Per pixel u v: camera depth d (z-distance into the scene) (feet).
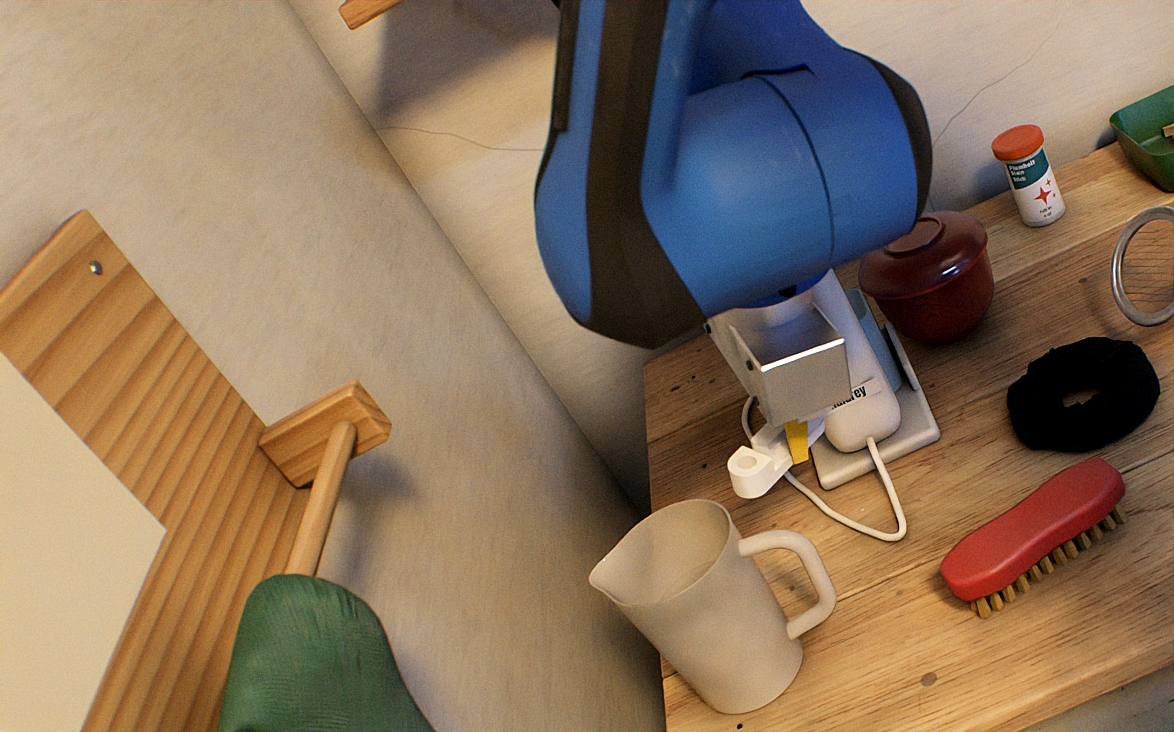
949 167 3.696
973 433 2.867
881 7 3.351
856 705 2.380
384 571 2.337
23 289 1.497
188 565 1.642
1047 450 2.709
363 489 2.394
